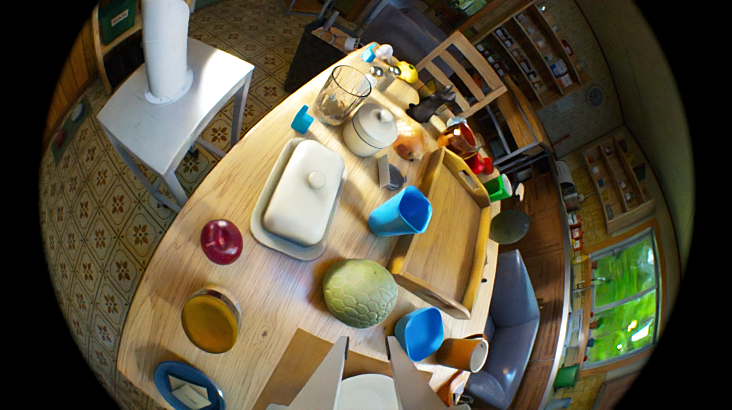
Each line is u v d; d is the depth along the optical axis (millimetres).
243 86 437
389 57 610
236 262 252
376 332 327
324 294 276
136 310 128
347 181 400
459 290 461
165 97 260
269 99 1196
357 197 400
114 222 474
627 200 880
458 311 383
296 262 302
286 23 1508
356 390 254
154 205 659
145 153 229
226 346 138
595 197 1418
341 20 2004
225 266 241
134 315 121
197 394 115
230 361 188
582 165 1754
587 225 1396
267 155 329
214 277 226
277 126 355
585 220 1447
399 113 562
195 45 325
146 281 158
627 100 800
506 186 658
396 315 360
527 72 1632
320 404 75
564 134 1920
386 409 256
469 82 985
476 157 609
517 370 649
